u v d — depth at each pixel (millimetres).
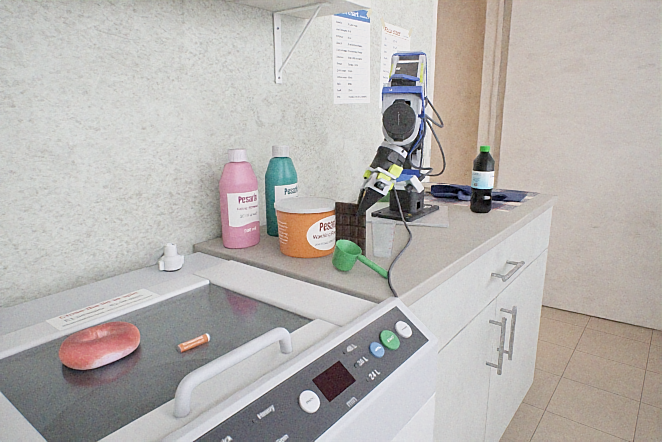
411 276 857
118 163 910
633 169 2389
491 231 1171
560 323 2566
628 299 2520
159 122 968
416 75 982
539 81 2557
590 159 2491
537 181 2665
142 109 934
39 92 783
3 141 752
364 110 1569
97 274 908
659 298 2437
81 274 883
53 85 799
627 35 2293
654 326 2476
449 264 922
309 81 1325
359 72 1514
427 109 1942
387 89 886
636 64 2296
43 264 826
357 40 1480
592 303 2627
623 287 2522
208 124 1068
